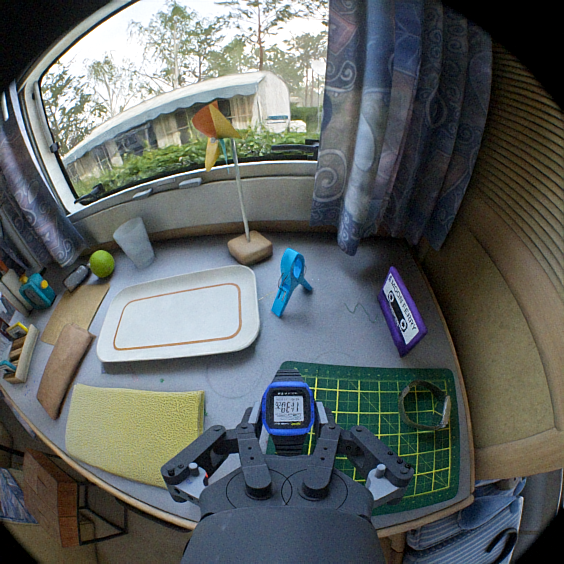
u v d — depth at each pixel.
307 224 0.386
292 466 0.093
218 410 0.217
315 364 0.242
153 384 0.236
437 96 0.124
